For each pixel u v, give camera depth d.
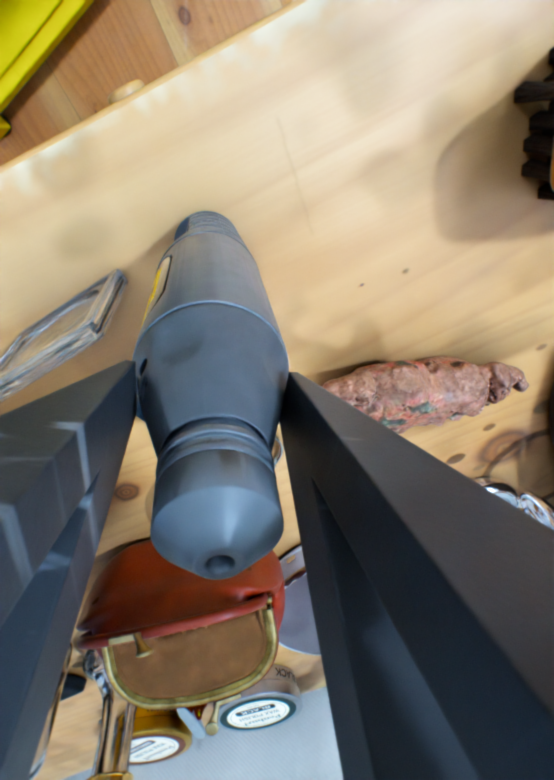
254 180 0.149
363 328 0.189
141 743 0.362
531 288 0.189
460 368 0.186
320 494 0.057
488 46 0.137
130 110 0.133
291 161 0.147
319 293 0.177
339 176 0.152
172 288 0.078
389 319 0.188
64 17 0.556
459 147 0.152
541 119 0.144
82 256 0.156
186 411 0.055
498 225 0.170
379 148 0.149
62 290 0.162
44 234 0.150
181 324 0.066
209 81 0.132
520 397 0.226
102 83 0.702
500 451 0.249
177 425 0.054
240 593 0.200
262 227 0.159
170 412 0.056
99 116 0.134
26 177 0.139
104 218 0.150
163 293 0.078
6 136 0.725
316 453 0.057
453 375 0.185
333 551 0.053
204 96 0.134
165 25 0.673
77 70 0.689
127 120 0.134
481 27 0.134
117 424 0.059
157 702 0.223
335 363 0.198
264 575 0.215
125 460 0.214
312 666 0.380
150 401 0.061
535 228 0.173
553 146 0.131
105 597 0.212
